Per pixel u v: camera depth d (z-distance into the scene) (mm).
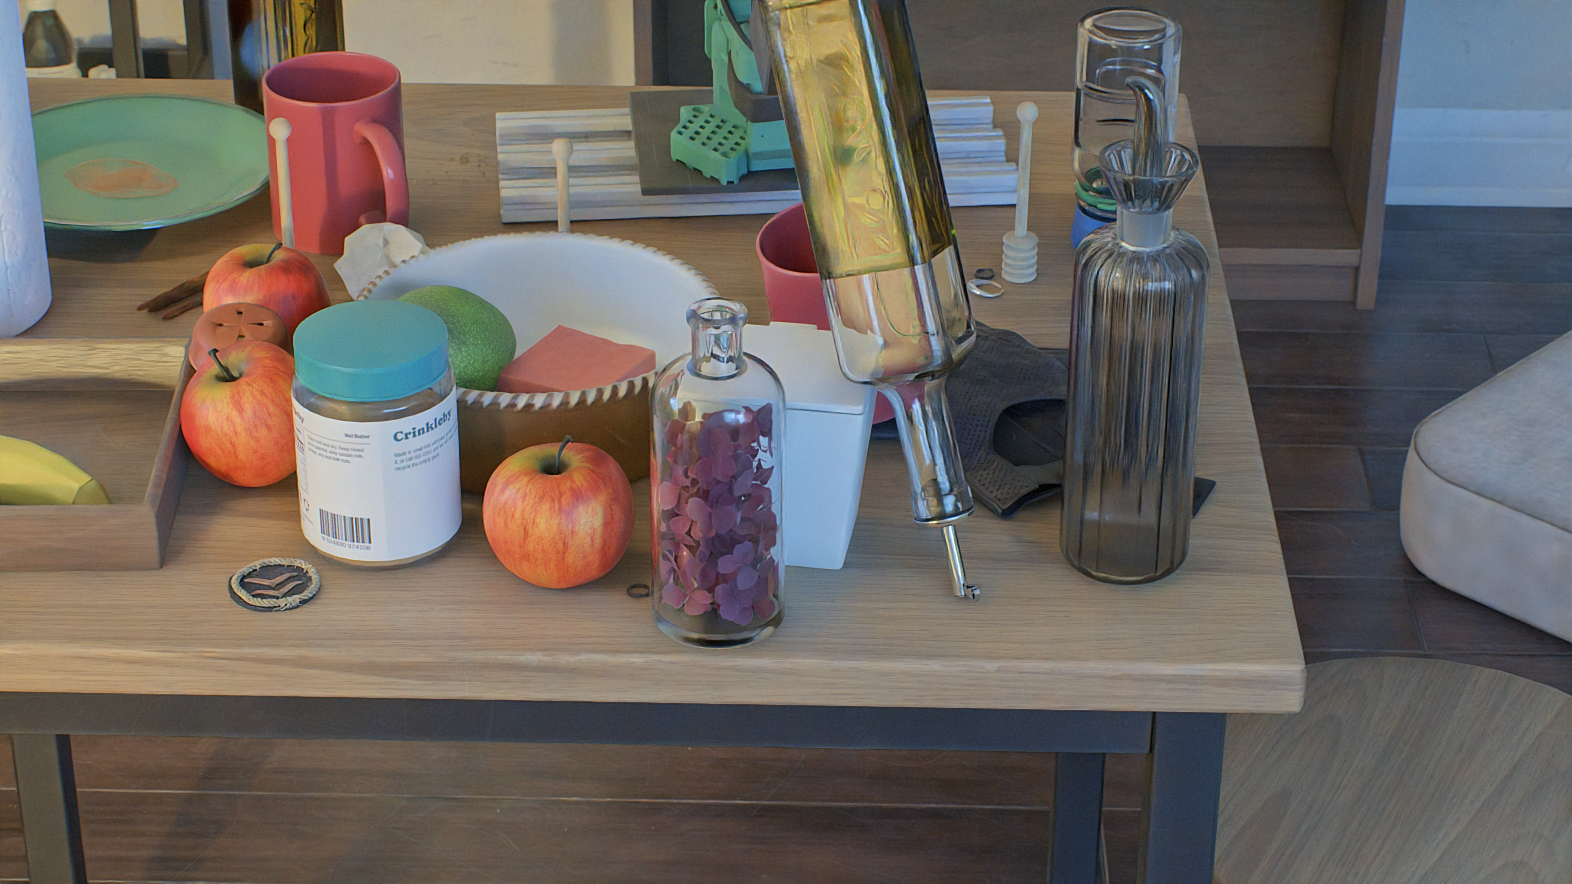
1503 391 3180
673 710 1641
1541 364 3230
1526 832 1977
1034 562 1658
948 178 2012
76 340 1789
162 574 1643
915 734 1645
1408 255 3716
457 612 1614
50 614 1610
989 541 1675
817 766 2833
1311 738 2060
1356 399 3417
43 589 1630
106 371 1796
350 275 1890
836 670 1580
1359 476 3276
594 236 1836
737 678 1584
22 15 3789
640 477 1726
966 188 2020
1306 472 3283
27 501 1676
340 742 2861
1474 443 3090
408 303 1650
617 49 3792
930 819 2766
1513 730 2069
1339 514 3211
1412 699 2098
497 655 1583
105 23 3792
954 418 1752
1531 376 3208
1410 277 3667
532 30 3783
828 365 1627
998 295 1916
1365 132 3552
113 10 3345
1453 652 2995
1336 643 3008
